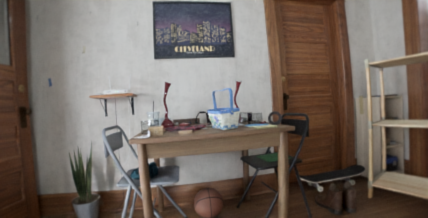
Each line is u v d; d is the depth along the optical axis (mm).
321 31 2209
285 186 1157
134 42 1774
